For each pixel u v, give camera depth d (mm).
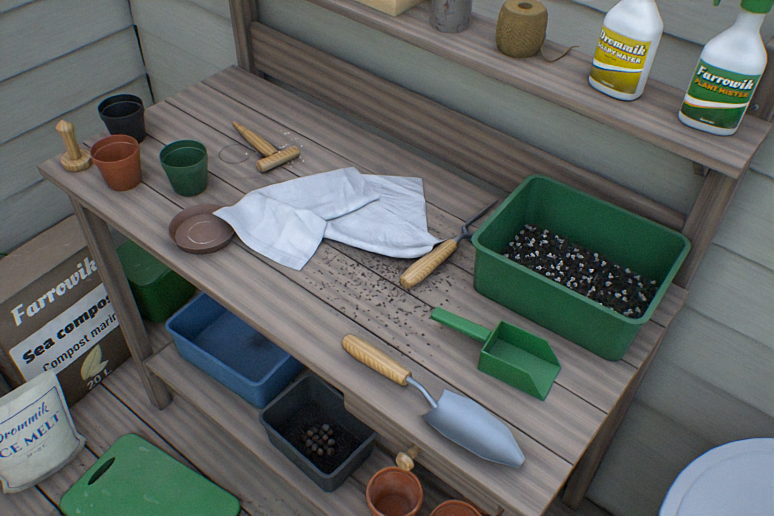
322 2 1134
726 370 1262
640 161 1136
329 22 1418
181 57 1851
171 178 1240
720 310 1196
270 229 1209
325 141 1402
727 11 923
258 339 1792
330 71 1431
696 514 1067
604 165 1183
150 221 1221
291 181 1302
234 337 1795
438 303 1106
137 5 1841
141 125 1357
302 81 1507
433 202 1279
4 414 1591
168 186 1289
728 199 1011
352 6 1108
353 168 1336
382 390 988
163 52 1894
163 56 1904
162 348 1791
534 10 972
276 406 1561
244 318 1089
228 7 1595
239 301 1097
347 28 1395
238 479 1789
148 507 1701
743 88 831
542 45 1002
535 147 1254
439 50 1034
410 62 1337
